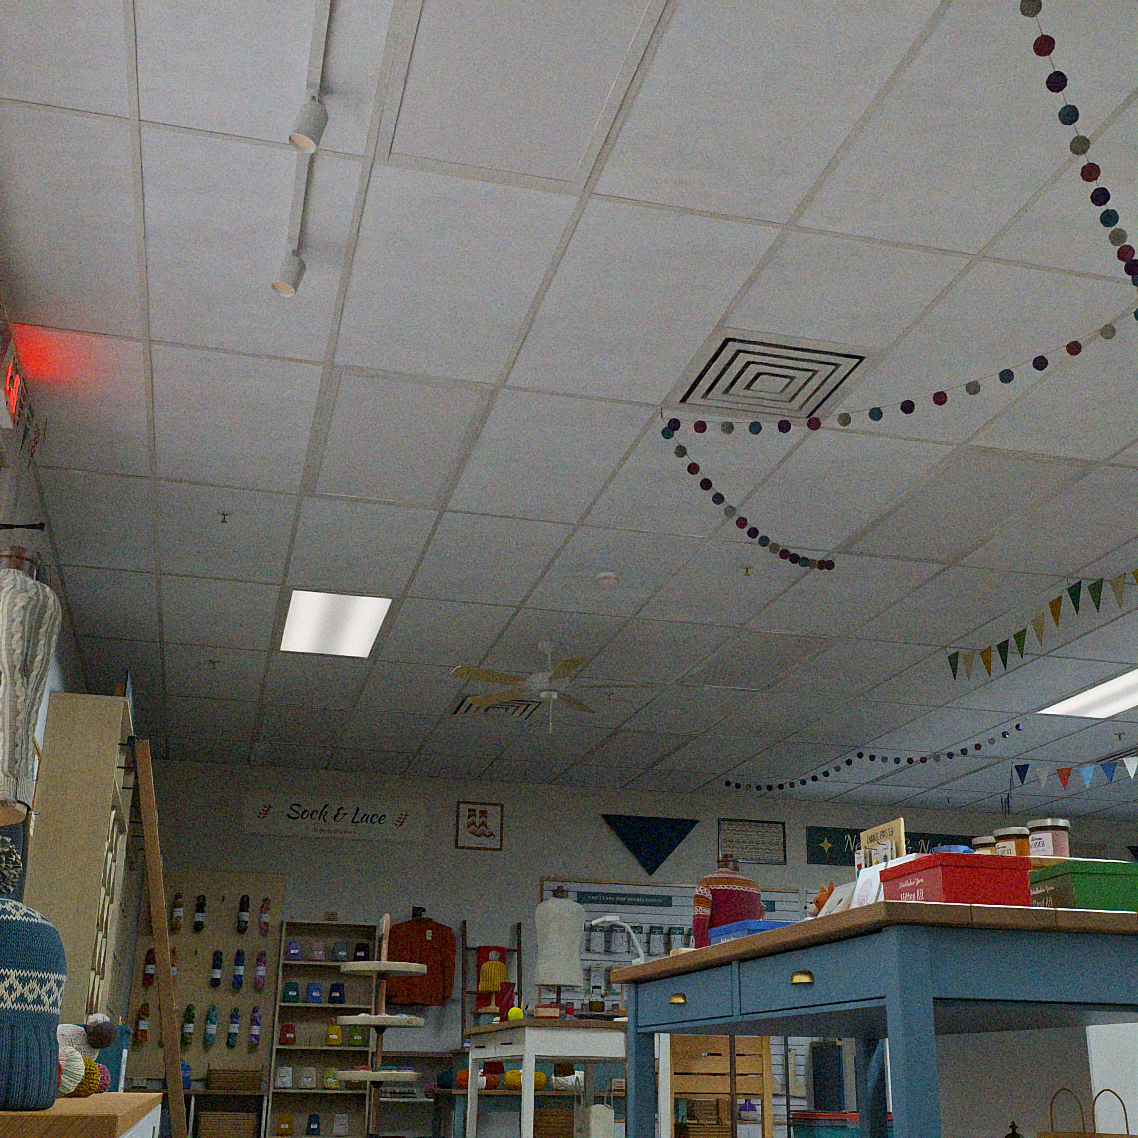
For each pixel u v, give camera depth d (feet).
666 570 22.854
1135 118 12.129
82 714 23.869
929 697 29.938
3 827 18.324
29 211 13.671
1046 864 9.448
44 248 14.276
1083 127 12.252
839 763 36.065
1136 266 13.091
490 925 37.399
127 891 34.196
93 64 11.679
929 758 35.260
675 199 13.334
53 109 12.209
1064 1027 10.700
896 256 14.186
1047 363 14.980
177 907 35.147
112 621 25.822
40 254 14.380
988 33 11.184
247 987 35.355
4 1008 4.313
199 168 12.986
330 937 36.280
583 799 39.125
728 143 12.534
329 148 12.683
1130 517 20.486
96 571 23.301
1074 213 13.448
